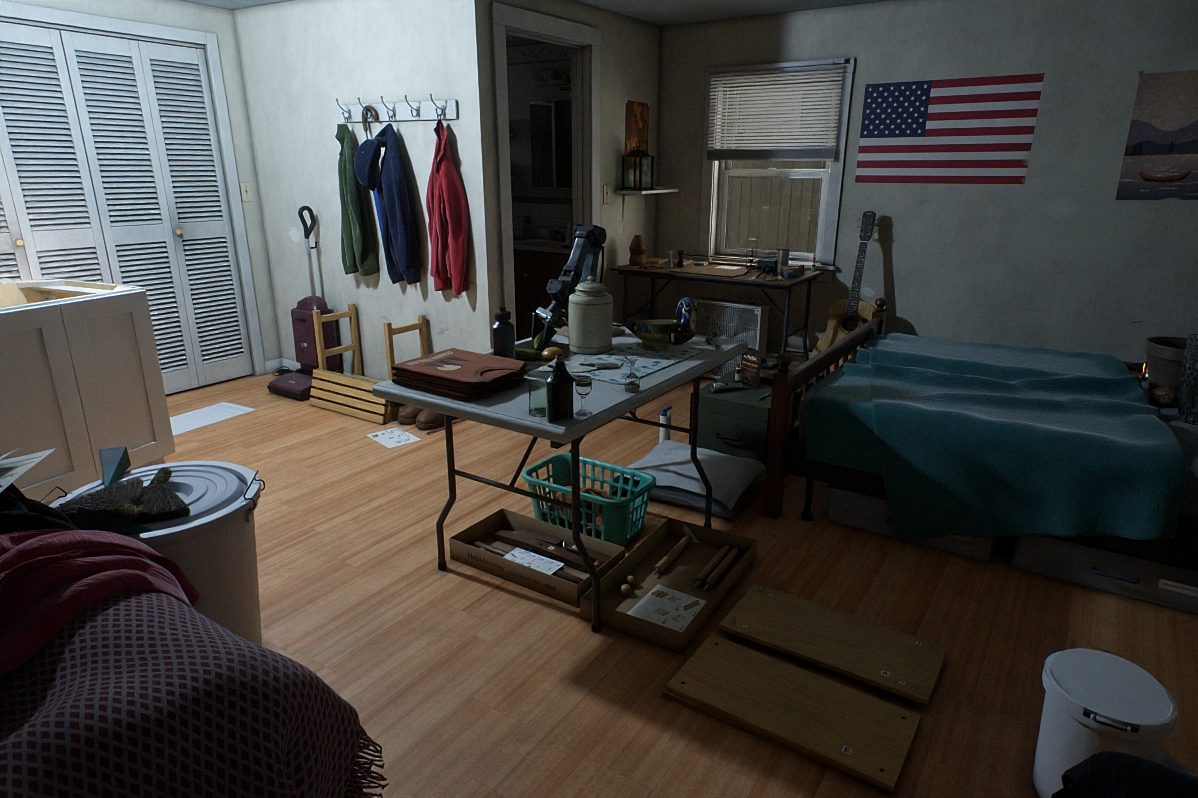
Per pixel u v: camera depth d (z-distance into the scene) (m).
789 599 2.443
